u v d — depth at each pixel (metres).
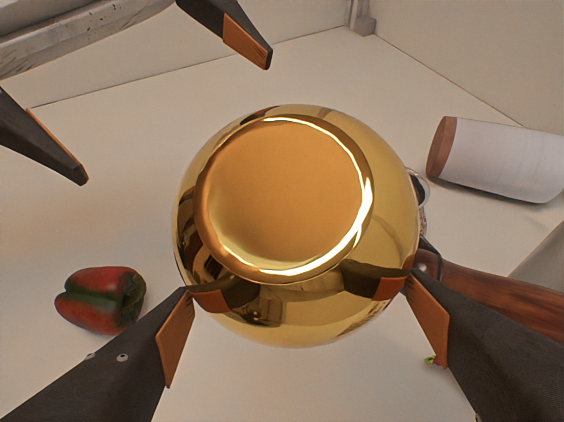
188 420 0.372
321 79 0.793
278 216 0.102
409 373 0.405
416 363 0.412
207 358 0.412
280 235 0.100
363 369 0.407
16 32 0.166
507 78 0.689
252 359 0.412
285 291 0.096
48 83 0.696
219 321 0.111
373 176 0.102
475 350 0.084
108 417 0.073
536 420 0.064
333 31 0.943
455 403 0.386
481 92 0.745
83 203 0.555
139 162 0.616
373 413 0.379
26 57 0.179
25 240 0.510
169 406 0.380
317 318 0.099
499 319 0.090
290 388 0.393
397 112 0.720
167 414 0.375
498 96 0.718
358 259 0.096
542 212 0.559
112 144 0.644
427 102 0.744
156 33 0.736
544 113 0.656
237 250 0.100
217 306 0.106
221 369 0.404
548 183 0.504
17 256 0.493
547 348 0.077
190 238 0.107
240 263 0.099
